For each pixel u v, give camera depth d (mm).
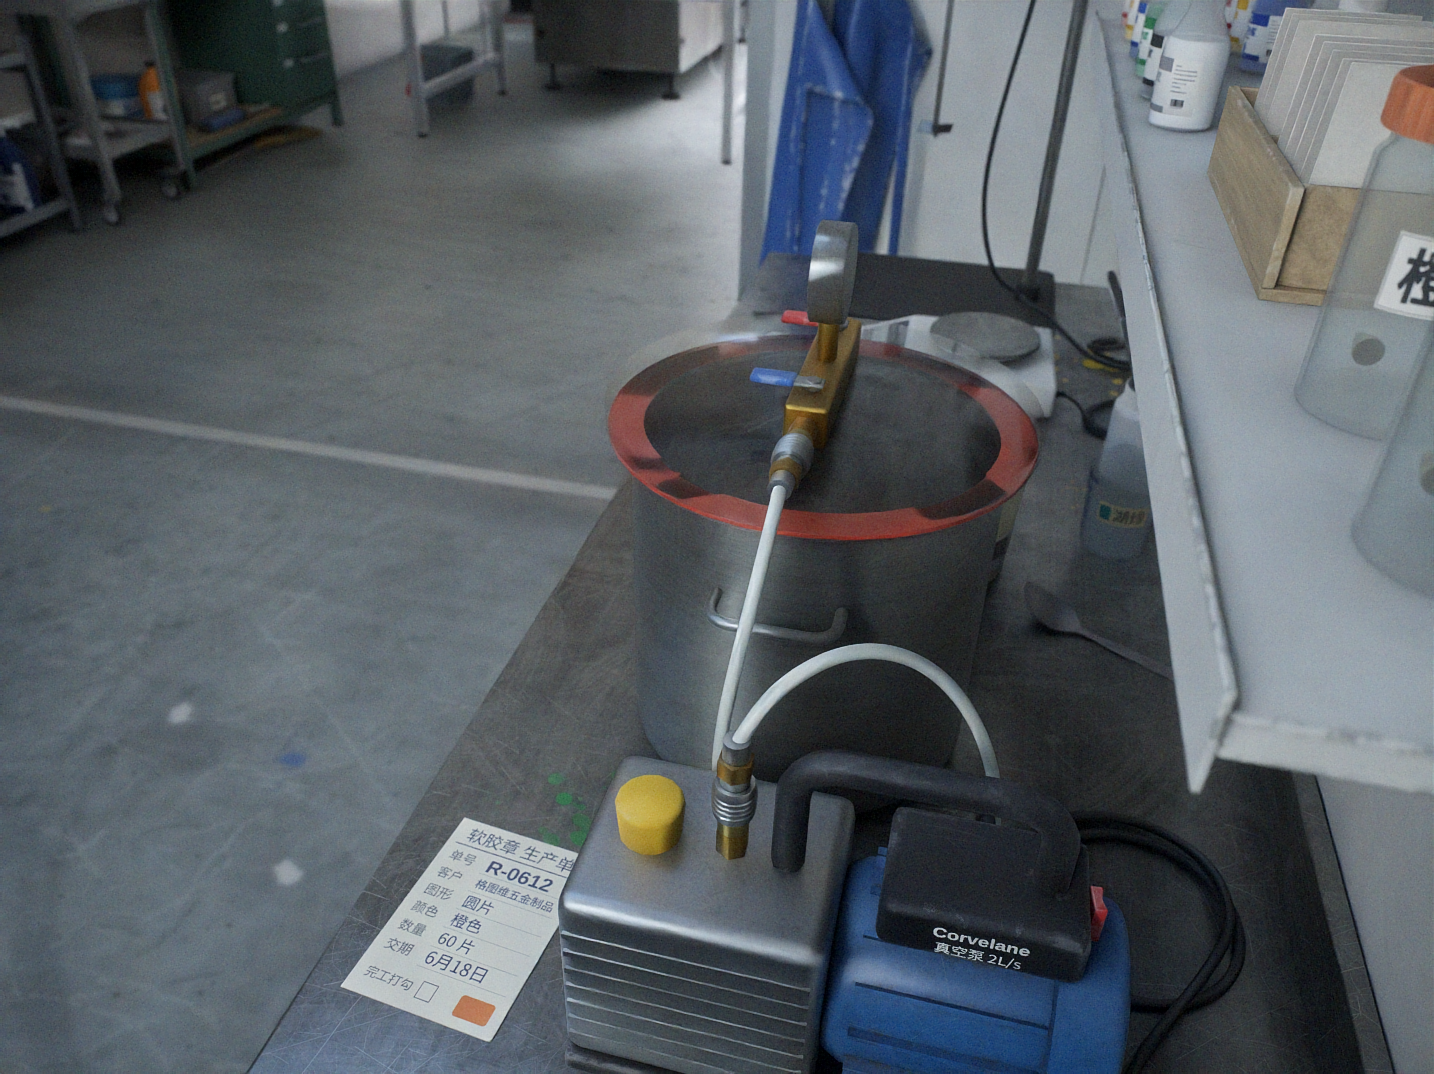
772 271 1767
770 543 611
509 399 3262
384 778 2007
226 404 3199
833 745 768
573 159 5398
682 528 718
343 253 4249
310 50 5480
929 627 737
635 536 797
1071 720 917
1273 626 332
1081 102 2034
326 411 3176
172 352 3482
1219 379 475
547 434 3090
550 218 4648
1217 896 767
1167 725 914
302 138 5581
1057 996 549
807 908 567
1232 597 344
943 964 564
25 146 4325
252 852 1862
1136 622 1028
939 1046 561
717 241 4453
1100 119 969
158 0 5281
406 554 2593
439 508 2762
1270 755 303
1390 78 490
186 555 2571
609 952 578
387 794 1975
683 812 595
